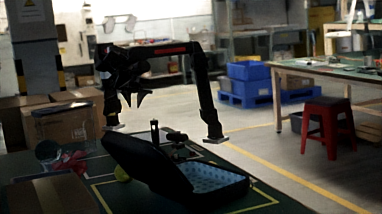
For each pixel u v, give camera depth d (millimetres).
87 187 1662
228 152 4252
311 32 4657
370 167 3588
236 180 1522
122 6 8122
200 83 2006
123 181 1659
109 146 1408
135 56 1918
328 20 9026
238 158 4065
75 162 1725
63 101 3464
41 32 4045
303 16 8779
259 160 3968
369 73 3483
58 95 3746
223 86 6486
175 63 8034
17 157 2093
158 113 6066
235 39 8992
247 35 8287
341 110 3828
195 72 2002
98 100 3603
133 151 1293
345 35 3880
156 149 1261
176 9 8474
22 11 3956
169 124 5448
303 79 6209
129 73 1838
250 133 4805
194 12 8605
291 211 1344
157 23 8396
